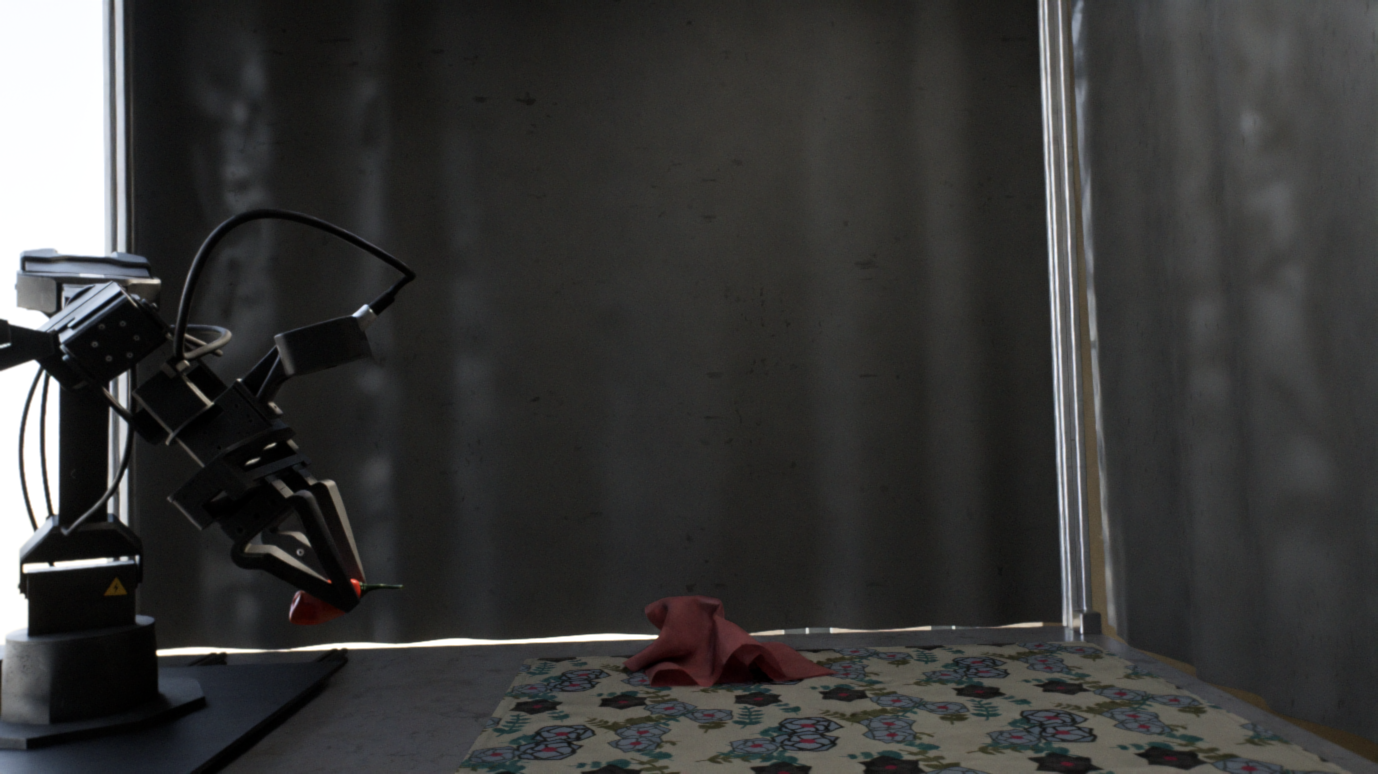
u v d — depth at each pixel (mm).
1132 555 1246
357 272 1412
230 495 552
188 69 1423
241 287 1400
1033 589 1412
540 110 1423
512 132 1416
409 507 1394
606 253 1424
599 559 1414
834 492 1413
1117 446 1285
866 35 1427
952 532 1405
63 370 648
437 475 1412
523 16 1424
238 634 1383
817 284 1427
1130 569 1250
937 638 1326
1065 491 1364
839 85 1425
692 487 1392
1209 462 1078
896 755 866
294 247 1399
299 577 601
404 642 1384
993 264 1417
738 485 1393
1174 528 1176
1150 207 1214
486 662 1261
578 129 1431
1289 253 953
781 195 1429
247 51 1410
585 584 1411
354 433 1407
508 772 851
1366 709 879
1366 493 849
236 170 1408
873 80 1425
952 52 1423
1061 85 1387
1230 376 1055
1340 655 907
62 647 924
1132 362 1251
